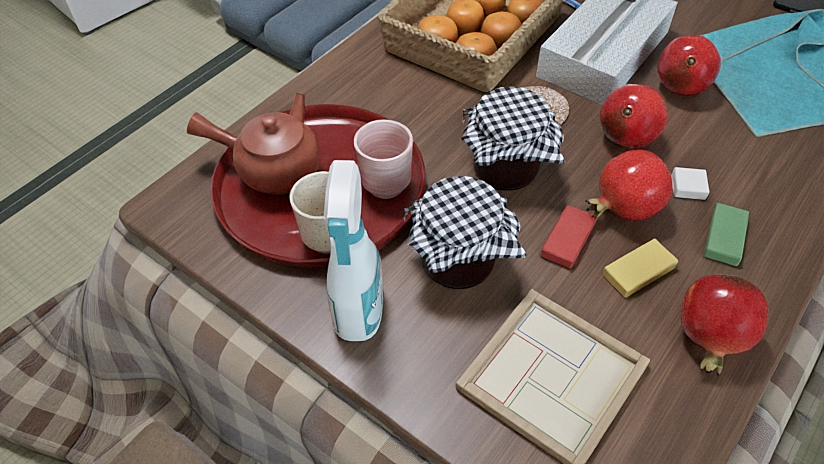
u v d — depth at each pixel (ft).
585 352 2.464
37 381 3.776
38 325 3.993
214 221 2.876
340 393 2.487
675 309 2.589
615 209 2.747
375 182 2.786
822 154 3.070
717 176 2.997
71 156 5.020
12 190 4.825
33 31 5.950
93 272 3.350
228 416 2.997
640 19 3.396
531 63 3.480
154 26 5.972
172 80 5.529
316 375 2.532
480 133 2.776
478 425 2.321
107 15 5.916
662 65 3.198
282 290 2.662
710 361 2.364
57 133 5.171
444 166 3.052
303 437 2.533
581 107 3.276
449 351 2.493
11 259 4.458
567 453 2.212
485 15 3.659
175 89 5.460
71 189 4.824
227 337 2.662
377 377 2.433
